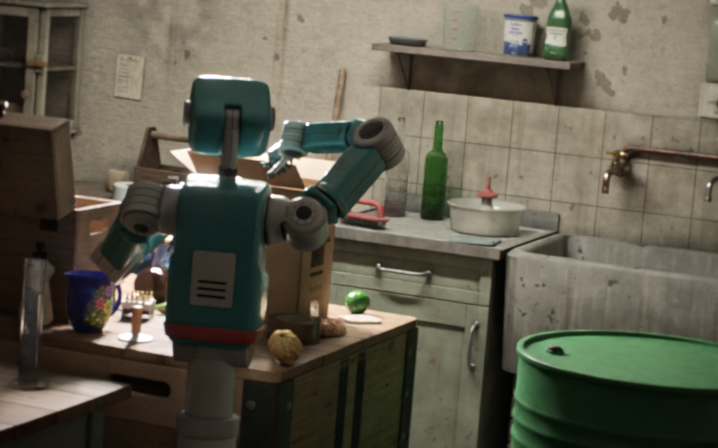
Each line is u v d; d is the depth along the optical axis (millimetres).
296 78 6890
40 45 6943
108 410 4256
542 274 6014
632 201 6492
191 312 3787
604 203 6527
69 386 4116
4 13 6963
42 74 6952
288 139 4020
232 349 3801
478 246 6070
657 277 5885
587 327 5985
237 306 3778
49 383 4128
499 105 6624
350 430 4514
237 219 3764
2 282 4484
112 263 4008
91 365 4260
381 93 6771
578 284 5977
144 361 4223
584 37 6510
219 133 3809
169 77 7068
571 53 6531
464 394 6165
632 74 6464
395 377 4740
